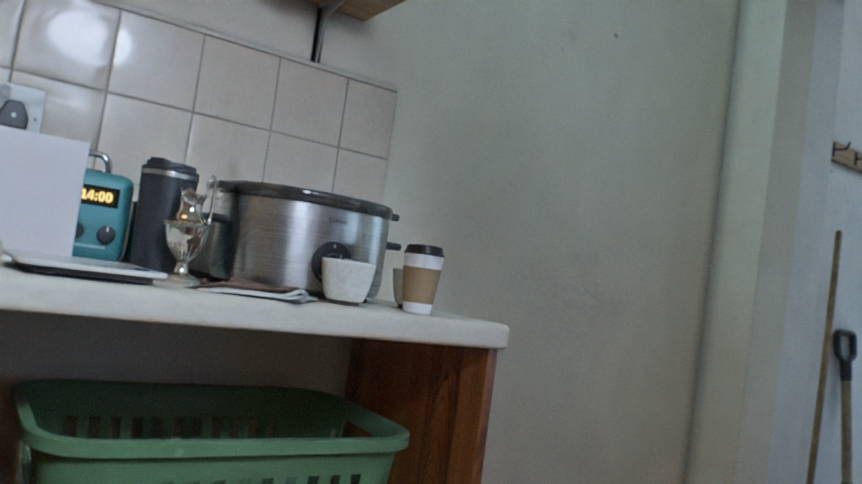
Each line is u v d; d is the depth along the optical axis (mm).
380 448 1102
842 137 2594
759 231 2080
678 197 2113
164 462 941
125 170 1289
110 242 1131
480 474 1143
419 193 1632
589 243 1926
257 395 1389
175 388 1304
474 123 1710
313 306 964
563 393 1888
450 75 1669
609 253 1967
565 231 1878
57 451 868
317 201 1125
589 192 1920
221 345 1398
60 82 1228
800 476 2509
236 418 1418
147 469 930
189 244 1026
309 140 1478
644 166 2032
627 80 1985
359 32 1540
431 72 1641
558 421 1881
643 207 2034
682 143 2116
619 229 1985
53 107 1224
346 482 1096
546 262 1845
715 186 2204
